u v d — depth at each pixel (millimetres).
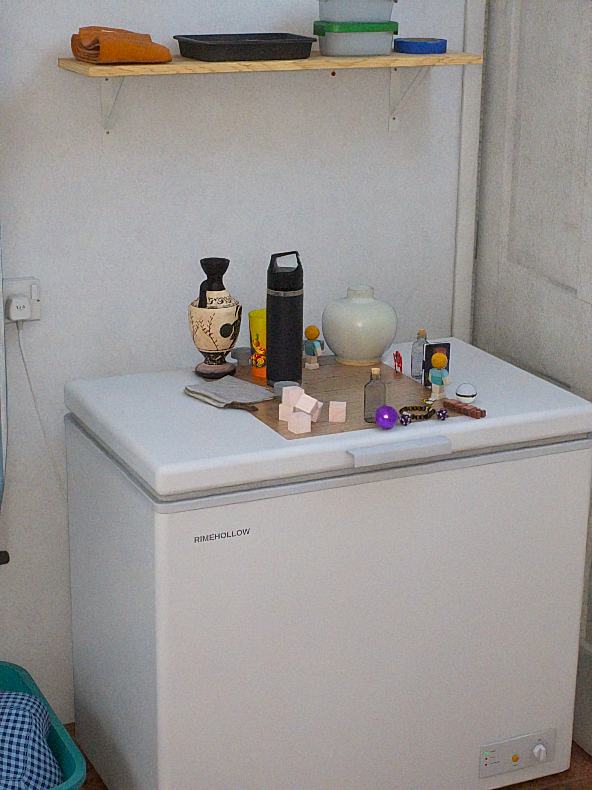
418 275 3596
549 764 3264
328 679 2958
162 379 3172
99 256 3252
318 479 2834
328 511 2853
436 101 3490
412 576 2976
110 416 2940
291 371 3109
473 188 3573
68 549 3408
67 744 2934
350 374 3222
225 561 2789
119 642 3000
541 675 3185
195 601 2786
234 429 2878
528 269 3458
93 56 2996
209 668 2838
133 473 2836
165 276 3328
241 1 3230
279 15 3274
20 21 3048
